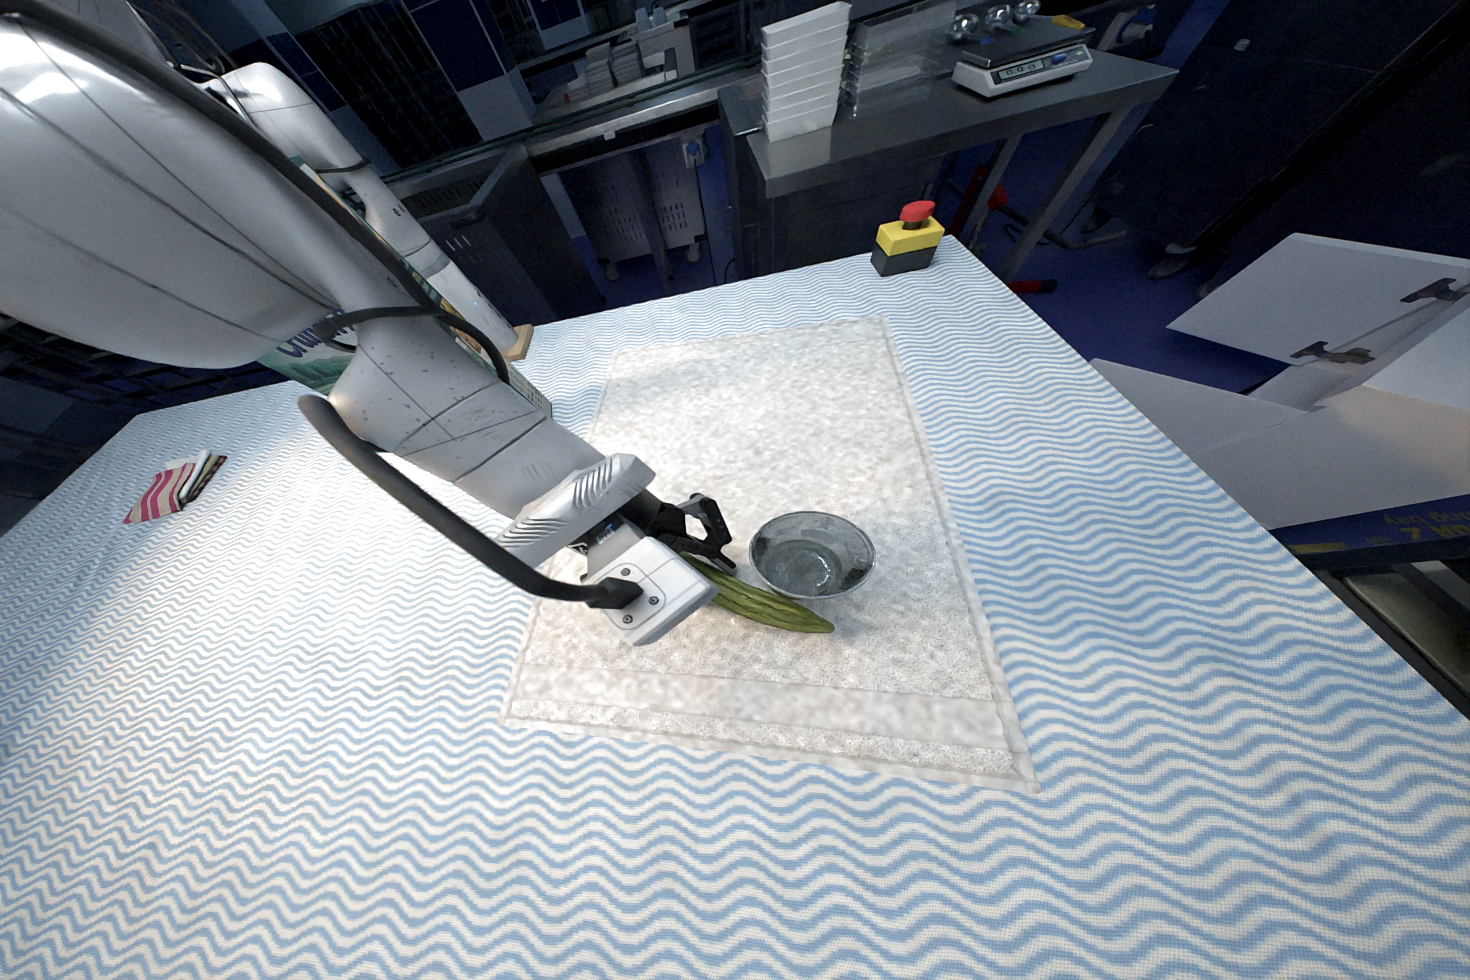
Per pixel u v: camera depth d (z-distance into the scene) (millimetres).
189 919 268
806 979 191
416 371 123
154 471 656
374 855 264
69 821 330
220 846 290
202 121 83
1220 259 1246
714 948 204
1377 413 593
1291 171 1084
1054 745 218
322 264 101
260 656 382
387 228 402
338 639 372
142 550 532
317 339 316
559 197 2828
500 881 240
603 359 537
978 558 282
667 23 2639
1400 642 348
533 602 342
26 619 504
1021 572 271
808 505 333
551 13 3867
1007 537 286
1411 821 177
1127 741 212
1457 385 551
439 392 128
